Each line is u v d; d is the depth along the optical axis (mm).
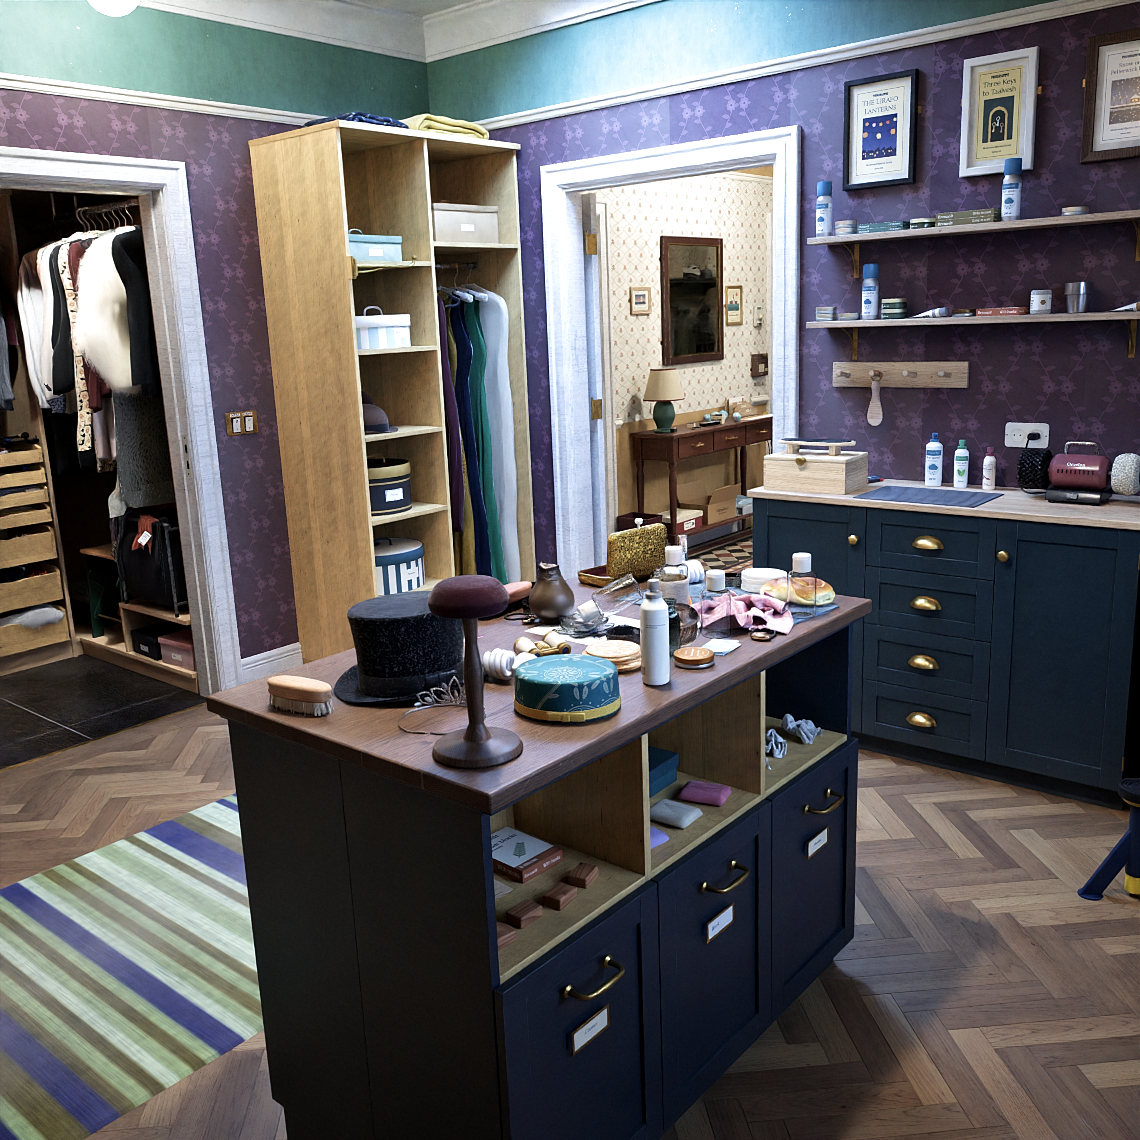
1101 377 3420
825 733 2420
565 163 4574
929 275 3706
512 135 4764
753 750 2119
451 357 4758
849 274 3890
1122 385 3385
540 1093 1665
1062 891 2830
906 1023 2338
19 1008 2514
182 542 4482
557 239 4689
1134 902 2765
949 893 2843
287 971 1940
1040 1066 2191
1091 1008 2362
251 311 4456
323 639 4706
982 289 3601
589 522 5049
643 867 1842
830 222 3798
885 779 3539
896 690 3602
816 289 3983
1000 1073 2176
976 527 3319
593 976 1738
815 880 2341
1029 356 3547
